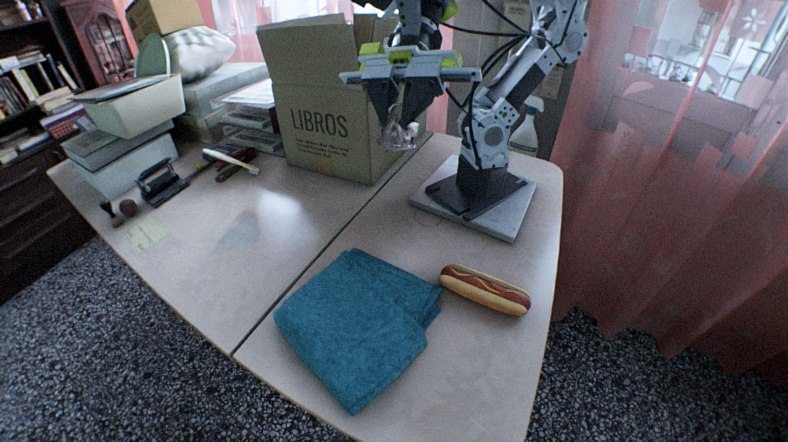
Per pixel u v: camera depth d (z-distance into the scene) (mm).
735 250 718
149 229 564
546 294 453
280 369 360
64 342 1019
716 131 695
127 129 605
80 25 1238
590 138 796
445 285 453
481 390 343
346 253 468
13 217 1095
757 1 404
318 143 660
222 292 450
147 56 737
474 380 353
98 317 1148
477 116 505
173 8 713
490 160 555
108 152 630
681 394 890
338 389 327
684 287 903
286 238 549
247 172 734
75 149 613
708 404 839
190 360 1049
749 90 468
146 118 643
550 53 437
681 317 944
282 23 584
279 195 653
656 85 717
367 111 555
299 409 947
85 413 809
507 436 297
